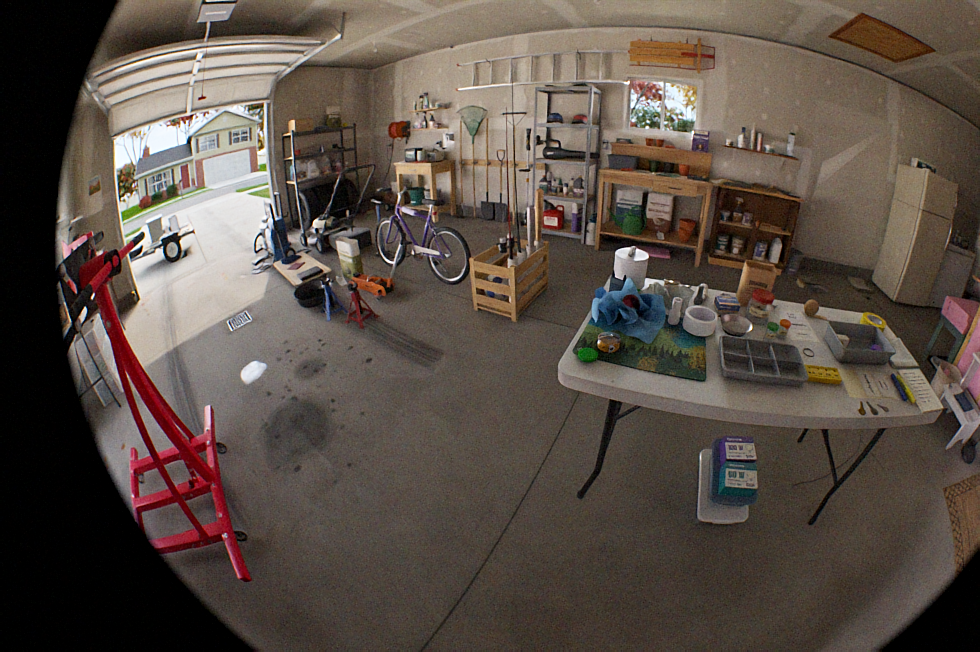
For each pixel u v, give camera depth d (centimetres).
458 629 39.7
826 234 296.7
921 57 116.9
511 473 106.9
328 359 152.4
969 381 65.1
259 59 188.2
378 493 84.7
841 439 101.5
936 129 183.3
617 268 110.6
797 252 311.0
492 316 220.1
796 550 56.8
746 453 85.4
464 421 130.9
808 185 290.8
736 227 329.3
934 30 71.0
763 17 204.9
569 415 140.1
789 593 39.6
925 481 48.0
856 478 76.1
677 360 73.9
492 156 424.0
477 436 123.5
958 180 180.3
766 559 58.3
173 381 74.7
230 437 73.3
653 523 84.7
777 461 101.9
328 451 95.2
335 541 56.9
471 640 36.4
